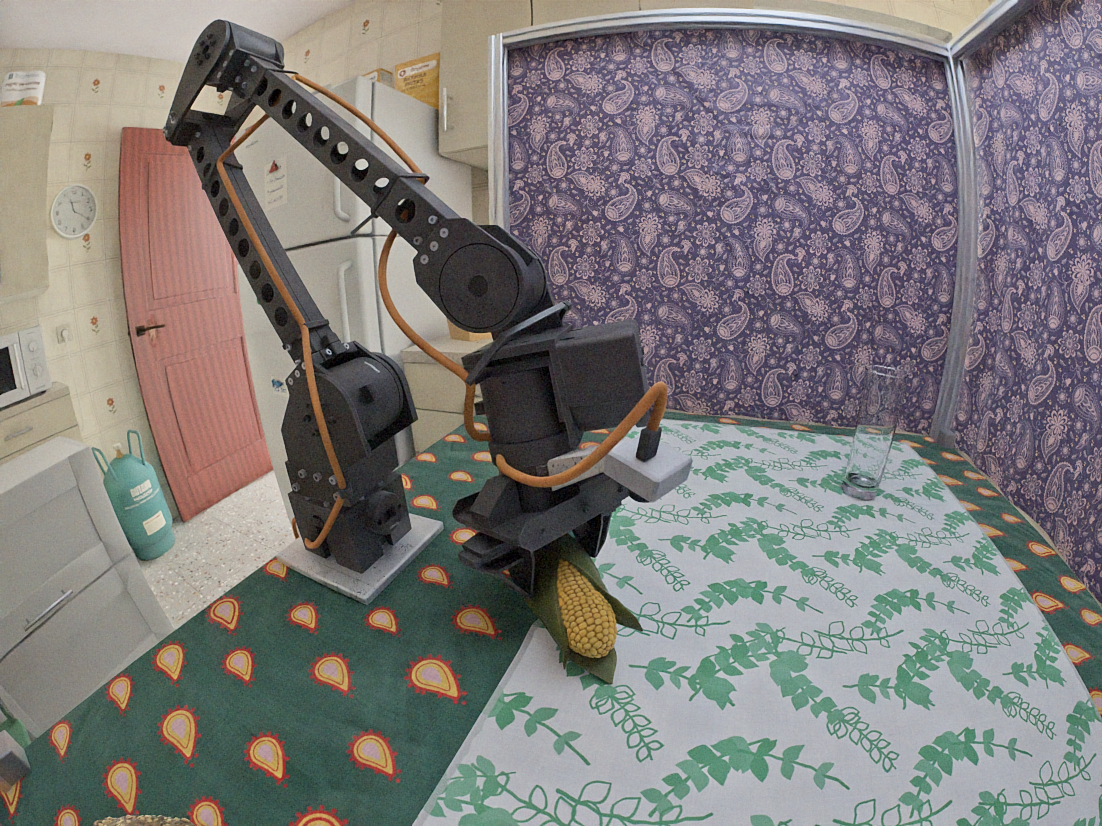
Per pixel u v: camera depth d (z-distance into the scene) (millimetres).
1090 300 220
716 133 601
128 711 155
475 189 1407
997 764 101
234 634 263
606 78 625
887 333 606
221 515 1767
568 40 618
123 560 837
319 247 936
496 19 889
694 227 673
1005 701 140
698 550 391
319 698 224
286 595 320
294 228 945
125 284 1256
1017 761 93
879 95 470
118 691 166
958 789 103
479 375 287
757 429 681
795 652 255
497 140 694
